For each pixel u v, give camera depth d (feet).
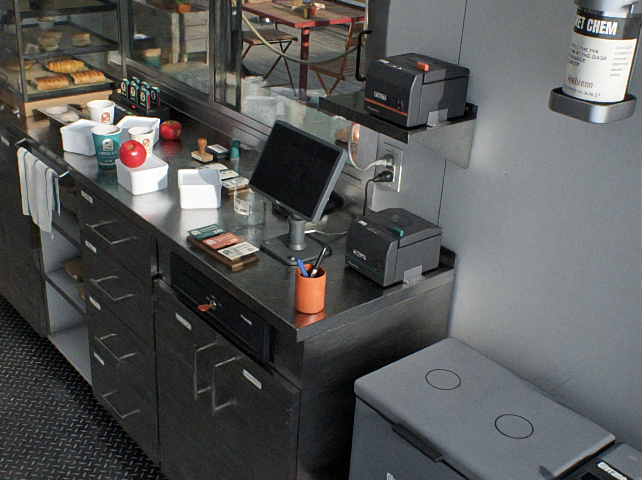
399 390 5.934
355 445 6.213
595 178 5.513
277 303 6.058
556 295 6.002
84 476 8.622
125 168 7.623
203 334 6.879
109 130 8.309
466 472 5.310
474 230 6.471
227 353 6.632
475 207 6.404
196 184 7.363
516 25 5.706
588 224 5.643
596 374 5.895
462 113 6.171
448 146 6.100
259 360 6.359
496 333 6.555
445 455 5.431
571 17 5.362
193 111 9.339
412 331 6.647
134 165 7.626
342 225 7.323
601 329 5.769
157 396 7.990
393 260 6.278
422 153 6.709
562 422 5.704
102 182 7.903
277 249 6.772
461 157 6.248
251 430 6.632
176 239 6.903
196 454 7.570
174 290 7.093
